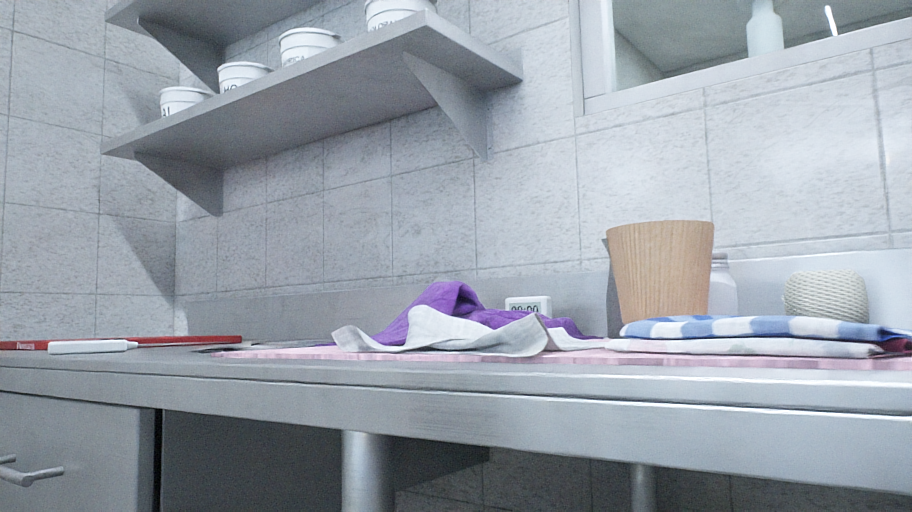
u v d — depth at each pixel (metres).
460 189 1.133
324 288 1.333
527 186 1.048
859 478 0.231
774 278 0.797
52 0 1.510
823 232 0.784
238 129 1.290
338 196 1.327
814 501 0.770
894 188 0.743
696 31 4.560
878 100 0.760
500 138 1.088
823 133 0.792
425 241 1.174
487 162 1.101
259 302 1.435
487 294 1.059
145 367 0.545
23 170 1.431
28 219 1.430
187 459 0.592
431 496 1.124
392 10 1.028
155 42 1.709
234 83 1.289
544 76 1.044
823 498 0.765
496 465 1.047
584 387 0.299
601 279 0.938
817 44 0.836
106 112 1.589
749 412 0.255
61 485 0.646
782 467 0.246
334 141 1.347
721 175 0.863
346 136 1.325
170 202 1.705
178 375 0.514
